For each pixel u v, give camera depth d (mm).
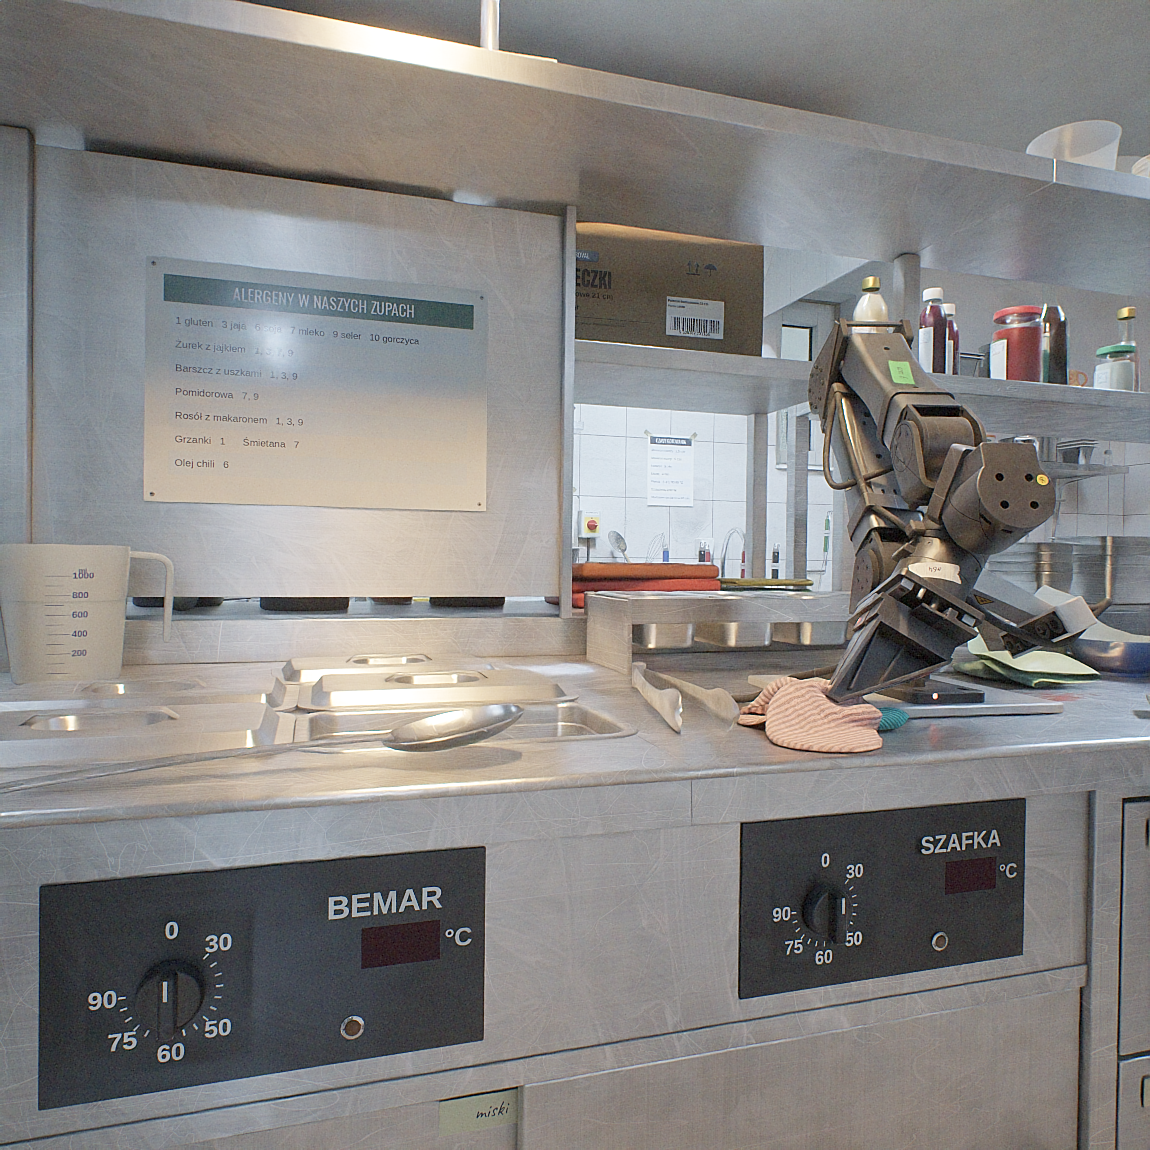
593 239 1291
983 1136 687
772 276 3394
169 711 620
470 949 554
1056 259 1335
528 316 1155
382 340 1095
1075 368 4160
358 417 1088
